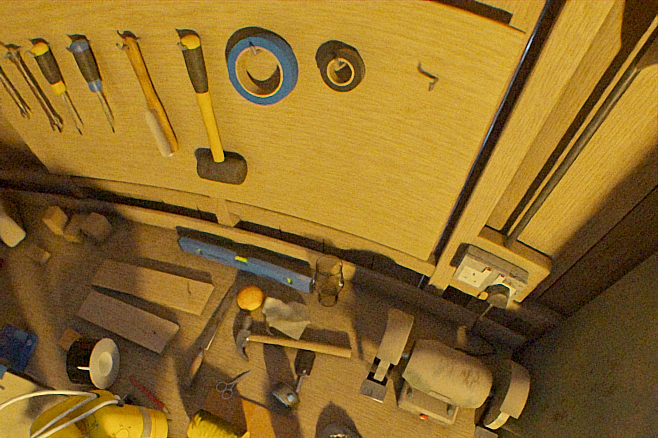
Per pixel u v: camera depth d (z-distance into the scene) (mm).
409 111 414
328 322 942
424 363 746
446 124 414
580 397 586
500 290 682
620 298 523
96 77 418
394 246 753
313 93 430
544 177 470
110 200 987
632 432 419
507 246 623
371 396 810
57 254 967
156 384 907
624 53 236
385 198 619
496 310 903
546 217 548
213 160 596
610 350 525
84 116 554
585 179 432
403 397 867
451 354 749
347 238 809
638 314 463
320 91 424
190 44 345
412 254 756
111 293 945
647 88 257
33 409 1304
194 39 341
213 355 922
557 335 751
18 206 1005
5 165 842
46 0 291
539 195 478
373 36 313
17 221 921
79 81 456
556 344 744
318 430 899
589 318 622
